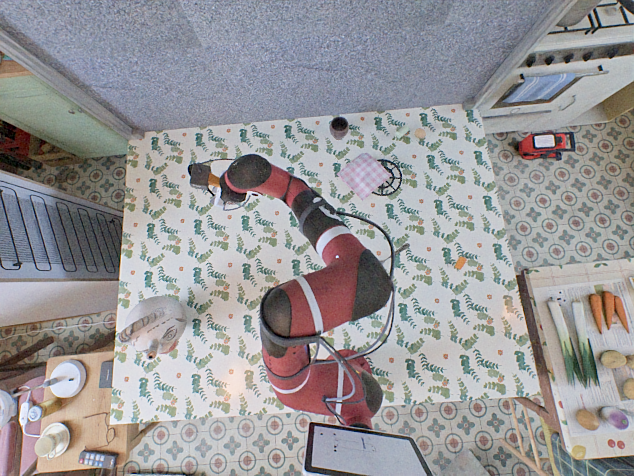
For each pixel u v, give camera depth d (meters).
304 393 0.610
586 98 1.586
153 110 1.060
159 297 0.922
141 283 1.068
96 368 1.176
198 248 1.087
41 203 1.209
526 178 1.914
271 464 1.625
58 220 1.237
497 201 1.082
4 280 0.893
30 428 1.304
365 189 1.093
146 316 0.825
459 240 1.057
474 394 0.951
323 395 0.609
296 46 0.821
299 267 1.058
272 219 1.100
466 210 1.079
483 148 1.127
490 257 1.040
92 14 0.682
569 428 0.957
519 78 1.332
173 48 0.795
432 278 1.033
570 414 0.965
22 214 1.082
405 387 0.963
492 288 1.018
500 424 1.624
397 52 0.872
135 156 1.176
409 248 1.058
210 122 1.165
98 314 1.834
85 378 1.170
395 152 1.138
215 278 1.061
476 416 1.637
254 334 1.016
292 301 0.366
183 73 0.890
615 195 1.868
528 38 0.841
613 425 0.913
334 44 0.824
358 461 0.481
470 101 1.132
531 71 1.290
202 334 1.022
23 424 1.287
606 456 0.938
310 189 0.709
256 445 1.648
